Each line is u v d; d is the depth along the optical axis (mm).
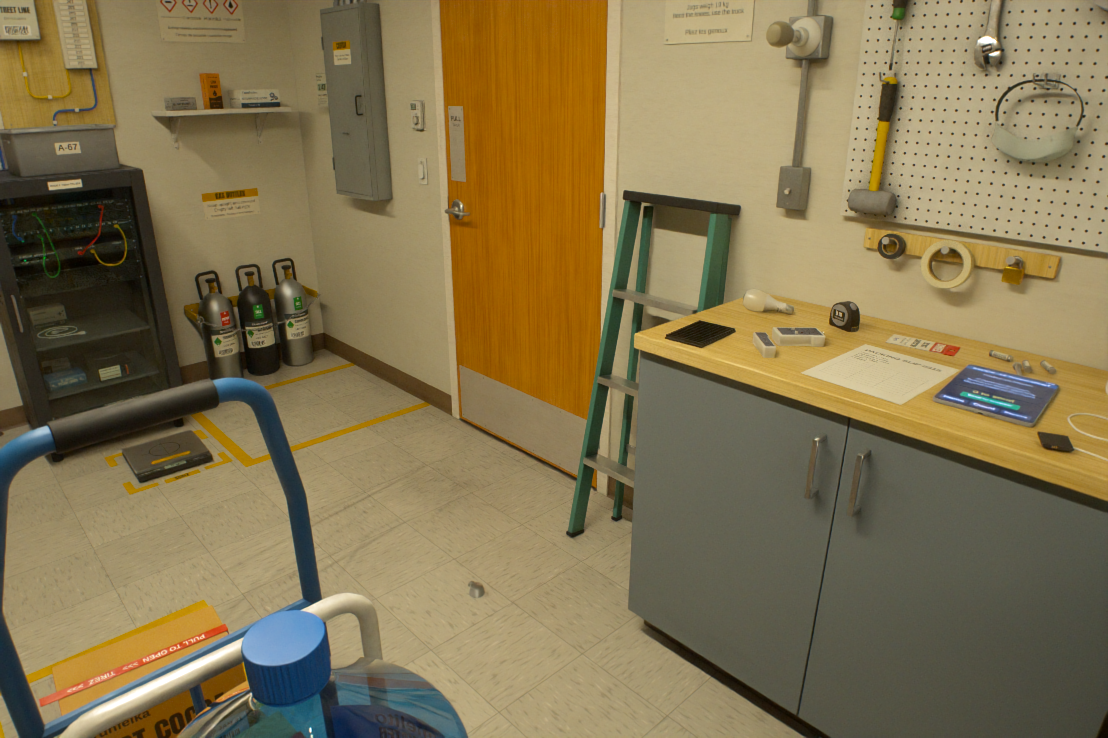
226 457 3108
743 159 2034
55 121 3147
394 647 2047
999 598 1267
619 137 2342
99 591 2257
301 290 4038
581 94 2400
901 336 1710
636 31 2188
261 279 3936
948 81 1578
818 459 1476
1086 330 1520
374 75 3209
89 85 3217
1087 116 1405
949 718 1394
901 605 1415
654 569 1926
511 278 2915
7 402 3331
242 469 3011
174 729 1286
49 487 2858
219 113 3437
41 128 2978
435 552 2475
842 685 1567
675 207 2250
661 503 1845
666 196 2112
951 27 1545
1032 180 1507
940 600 1352
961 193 1618
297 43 3764
